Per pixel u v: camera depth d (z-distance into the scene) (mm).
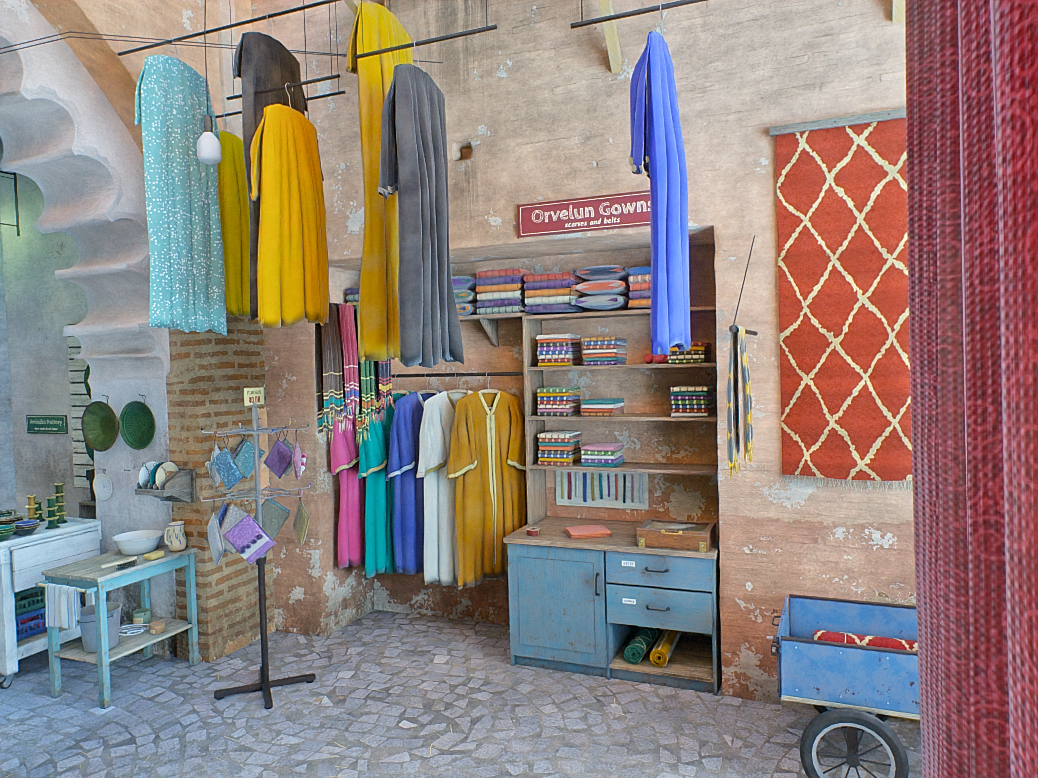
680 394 4358
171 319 3846
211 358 4692
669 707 3915
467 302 4966
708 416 4328
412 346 2871
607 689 4140
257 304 3538
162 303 3803
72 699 4202
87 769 3462
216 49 4748
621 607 4189
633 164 2344
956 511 253
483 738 3647
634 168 2333
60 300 5835
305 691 4220
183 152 3909
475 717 3862
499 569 4832
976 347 214
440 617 5377
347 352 4078
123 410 4744
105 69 4186
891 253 3582
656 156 2359
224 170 4340
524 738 3636
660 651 4190
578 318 4790
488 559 4797
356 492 5080
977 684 218
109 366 4873
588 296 4565
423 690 4192
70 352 5752
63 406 5884
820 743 3517
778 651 3153
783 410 3815
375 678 4367
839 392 3701
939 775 324
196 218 3994
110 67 4167
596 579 4197
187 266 3928
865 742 3516
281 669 4535
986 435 212
